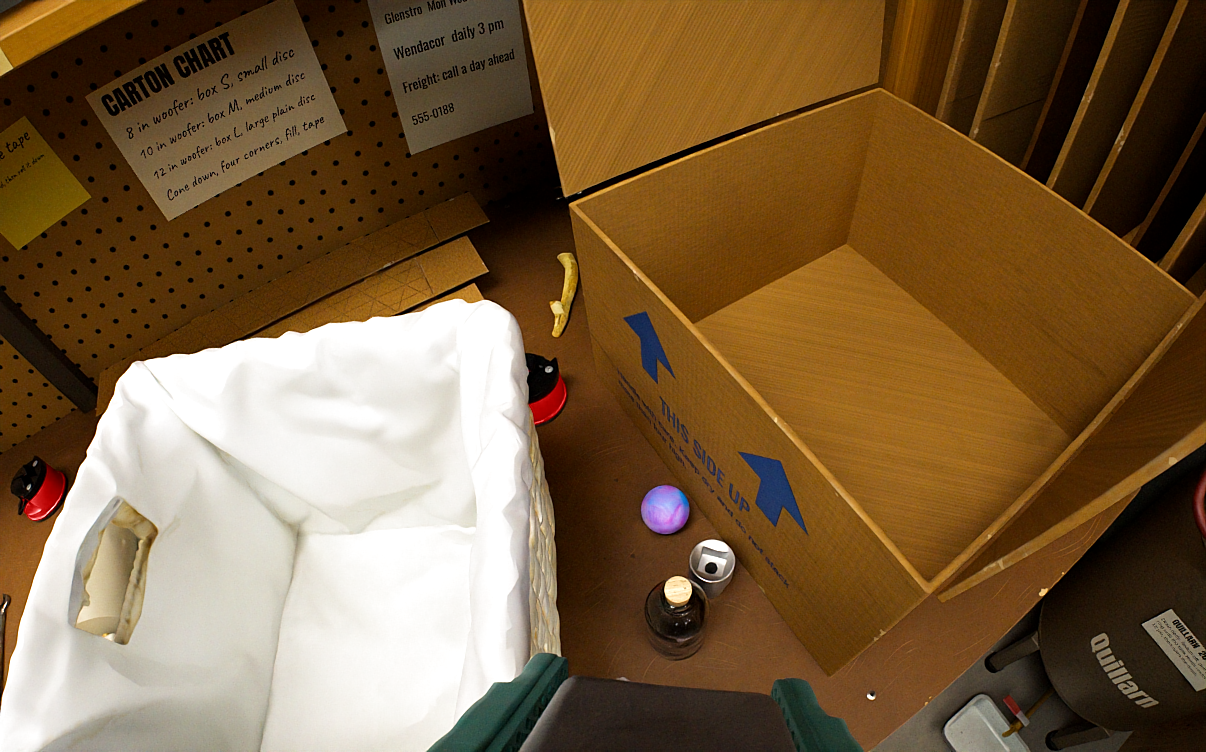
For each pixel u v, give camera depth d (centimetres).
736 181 46.7
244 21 43.8
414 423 35.3
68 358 53.8
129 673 25.2
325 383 32.3
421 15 52.0
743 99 42.2
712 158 43.6
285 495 40.7
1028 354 46.8
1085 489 15.8
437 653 39.0
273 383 31.8
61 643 22.2
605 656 39.9
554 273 63.3
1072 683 84.8
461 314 30.5
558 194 72.0
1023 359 47.5
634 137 39.7
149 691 25.5
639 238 45.4
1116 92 40.7
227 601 35.5
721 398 32.9
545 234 67.4
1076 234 37.8
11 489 46.8
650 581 42.9
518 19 57.2
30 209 42.5
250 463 34.4
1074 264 39.0
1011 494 43.5
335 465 37.1
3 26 22.8
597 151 38.9
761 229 52.7
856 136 50.7
